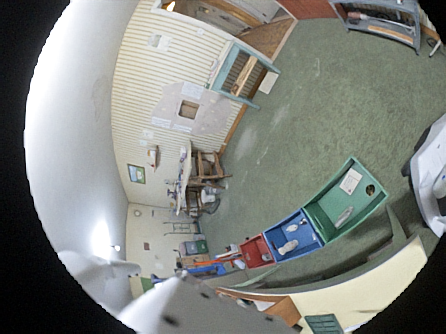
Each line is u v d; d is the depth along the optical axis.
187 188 2.819
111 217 1.238
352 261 0.406
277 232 1.043
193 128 2.125
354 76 0.778
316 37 1.154
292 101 1.405
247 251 1.163
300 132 1.243
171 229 2.804
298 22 1.448
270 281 0.891
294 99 1.384
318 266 0.614
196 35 1.271
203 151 2.503
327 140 0.974
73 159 0.446
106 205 1.150
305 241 0.839
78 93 0.418
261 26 2.566
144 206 2.843
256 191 1.595
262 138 1.733
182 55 1.376
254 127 1.940
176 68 1.452
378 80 0.572
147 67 1.255
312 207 0.802
